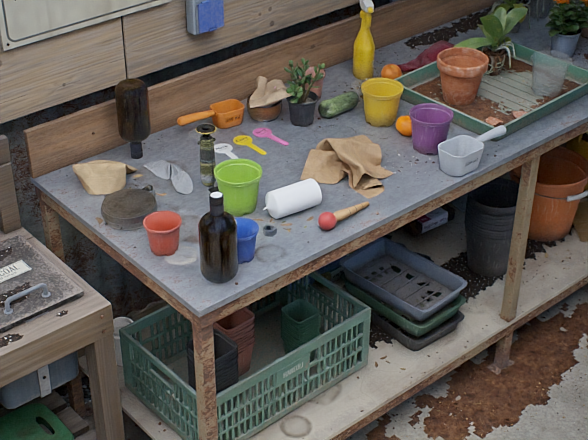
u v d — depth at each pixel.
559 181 3.827
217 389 2.881
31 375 2.602
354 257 3.379
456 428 3.241
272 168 2.857
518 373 3.448
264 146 2.957
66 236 3.135
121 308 3.411
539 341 3.583
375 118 3.035
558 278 3.551
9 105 2.695
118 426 2.766
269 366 2.849
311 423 2.978
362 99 3.198
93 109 2.840
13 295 2.493
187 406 2.836
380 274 3.379
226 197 2.631
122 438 2.797
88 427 2.986
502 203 3.558
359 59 3.271
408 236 3.755
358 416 3.002
